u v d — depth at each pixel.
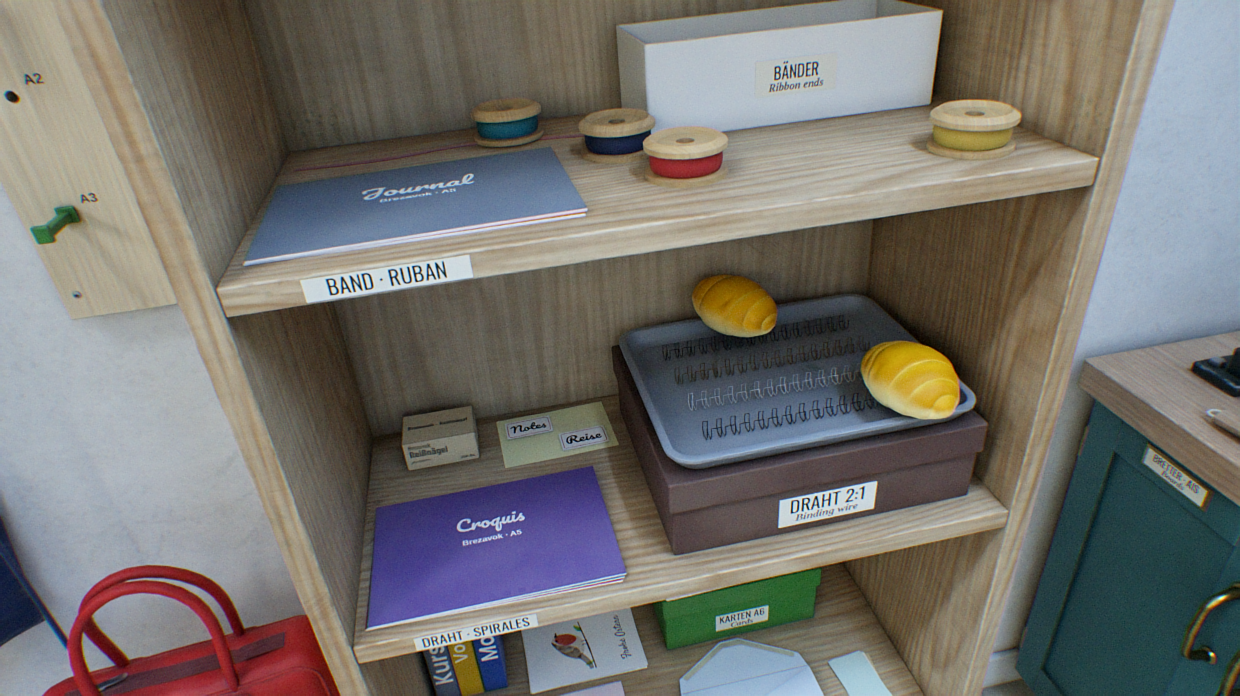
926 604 0.880
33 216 0.687
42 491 0.853
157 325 0.784
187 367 0.813
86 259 0.714
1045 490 1.180
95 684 0.746
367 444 0.831
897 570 0.938
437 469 0.810
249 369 0.493
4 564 0.859
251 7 0.639
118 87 0.392
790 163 0.566
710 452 0.661
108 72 0.388
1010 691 1.393
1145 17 0.480
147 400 0.823
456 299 0.805
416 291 0.792
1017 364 0.651
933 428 0.671
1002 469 0.696
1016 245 0.627
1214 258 1.011
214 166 0.492
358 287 0.471
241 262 0.486
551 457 0.812
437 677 0.940
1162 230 0.972
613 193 0.540
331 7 0.650
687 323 0.822
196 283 0.449
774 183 0.533
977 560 0.761
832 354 0.777
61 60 0.633
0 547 0.770
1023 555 1.250
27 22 0.616
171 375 0.814
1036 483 0.681
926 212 0.748
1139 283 1.008
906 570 0.915
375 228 0.506
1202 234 0.987
